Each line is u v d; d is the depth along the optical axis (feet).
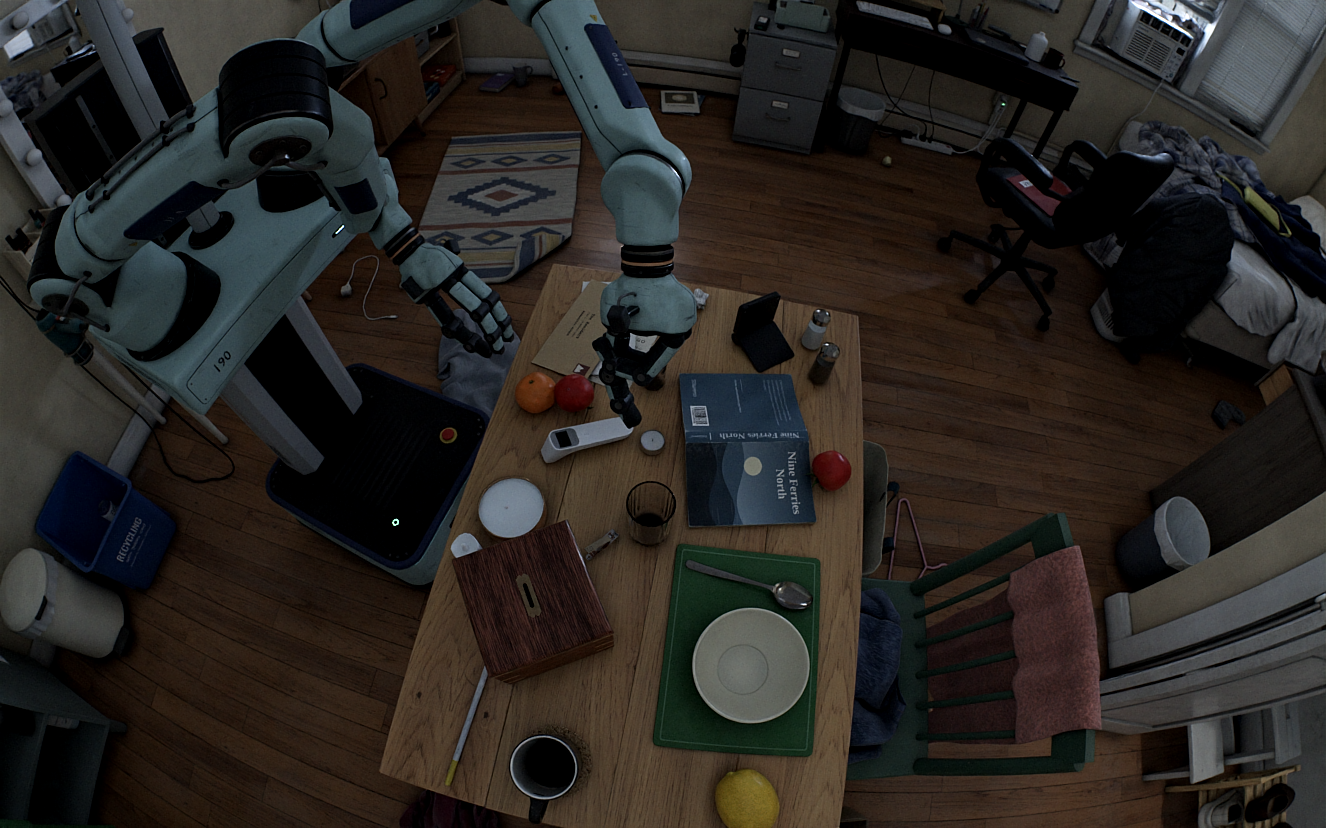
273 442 3.829
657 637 2.424
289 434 3.904
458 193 7.766
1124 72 7.022
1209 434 6.169
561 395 2.870
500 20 9.090
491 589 2.097
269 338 3.409
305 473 4.307
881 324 6.768
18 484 3.463
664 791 2.055
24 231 3.073
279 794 3.594
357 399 4.653
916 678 3.170
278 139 1.219
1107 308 6.822
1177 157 6.027
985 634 2.902
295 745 3.865
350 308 6.528
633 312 1.991
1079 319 7.175
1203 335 6.099
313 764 3.800
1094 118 8.062
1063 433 6.030
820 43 7.085
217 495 5.067
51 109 1.392
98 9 1.214
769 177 8.319
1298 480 3.255
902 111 8.992
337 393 4.347
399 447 4.594
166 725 3.704
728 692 2.245
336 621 4.530
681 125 9.050
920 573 5.063
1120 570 5.032
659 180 1.787
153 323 1.832
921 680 3.162
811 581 2.569
